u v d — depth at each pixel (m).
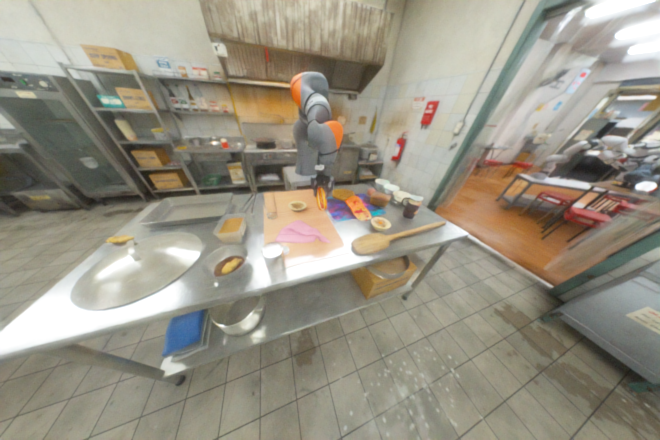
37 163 1.779
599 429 0.826
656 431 0.831
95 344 1.006
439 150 2.250
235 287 0.530
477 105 1.775
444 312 1.284
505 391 0.925
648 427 0.841
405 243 0.758
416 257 1.771
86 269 0.557
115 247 0.646
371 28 1.879
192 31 1.930
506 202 3.115
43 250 1.588
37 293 1.244
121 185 2.362
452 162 2.100
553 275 1.660
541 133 5.394
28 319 0.425
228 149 2.272
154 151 2.224
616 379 0.995
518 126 4.474
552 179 2.627
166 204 0.895
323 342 1.076
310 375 0.939
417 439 0.772
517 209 2.886
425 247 0.766
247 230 0.777
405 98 2.649
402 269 1.081
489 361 1.037
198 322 0.851
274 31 1.653
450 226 0.897
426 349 1.073
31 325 0.415
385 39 1.982
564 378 0.986
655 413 0.884
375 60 2.075
